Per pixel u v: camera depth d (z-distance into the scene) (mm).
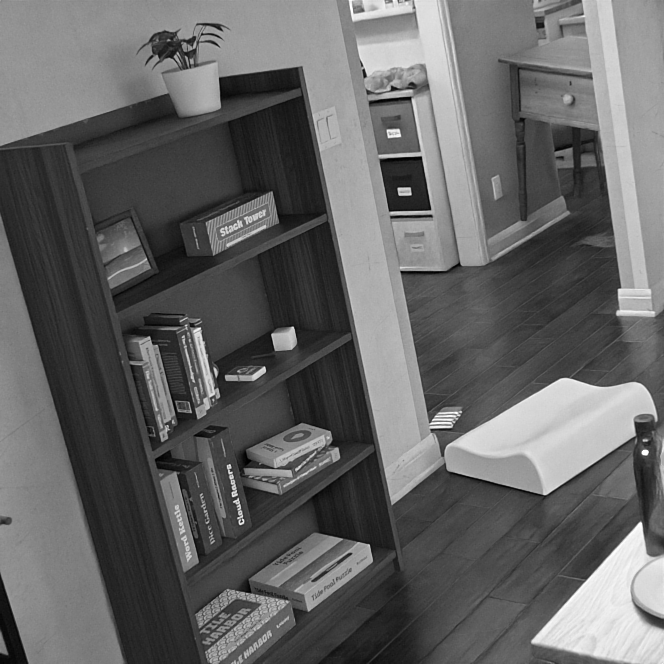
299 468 3316
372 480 3534
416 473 4137
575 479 3931
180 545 2959
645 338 4981
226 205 3207
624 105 4978
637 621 1761
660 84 5224
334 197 3780
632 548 1953
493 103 6471
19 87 2882
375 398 3973
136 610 3065
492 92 6460
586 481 3903
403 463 4085
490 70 6438
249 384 3141
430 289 6219
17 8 2870
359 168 3870
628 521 3611
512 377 4867
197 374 2997
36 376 2947
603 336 5098
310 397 3566
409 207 6432
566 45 6484
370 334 3941
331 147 3761
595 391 4312
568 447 3933
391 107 6279
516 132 6500
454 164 6316
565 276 5977
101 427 2886
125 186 3109
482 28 6366
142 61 3169
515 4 6604
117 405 2820
